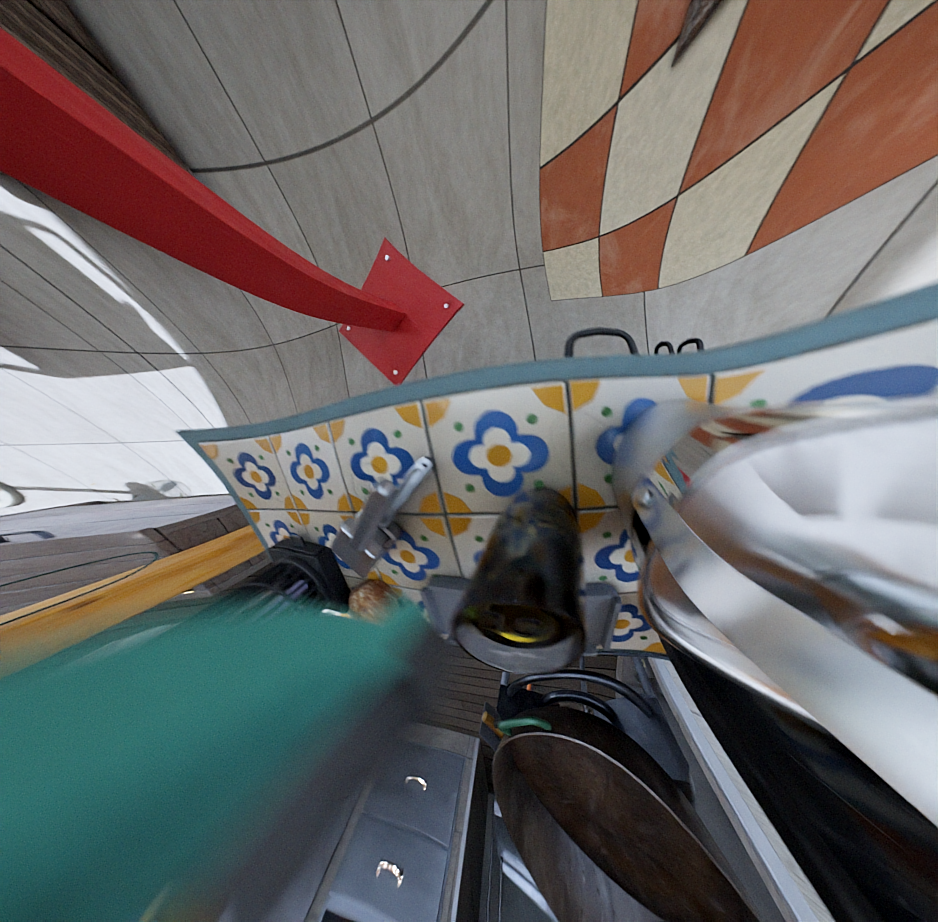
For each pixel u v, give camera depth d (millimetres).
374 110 824
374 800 2103
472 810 2026
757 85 684
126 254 1186
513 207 796
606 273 803
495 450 261
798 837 154
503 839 2149
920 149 691
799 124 689
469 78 759
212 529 1301
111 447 1690
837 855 152
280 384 1269
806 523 98
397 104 807
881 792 165
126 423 1591
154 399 1484
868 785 166
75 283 1288
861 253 726
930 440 89
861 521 96
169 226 442
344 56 818
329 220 941
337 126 858
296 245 1001
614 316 852
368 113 830
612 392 220
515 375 237
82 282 1279
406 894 1864
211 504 1453
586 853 569
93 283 1270
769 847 633
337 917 1940
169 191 431
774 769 164
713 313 780
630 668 1317
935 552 94
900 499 93
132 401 1515
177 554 1126
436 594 331
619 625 308
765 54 678
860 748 52
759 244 729
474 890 2073
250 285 512
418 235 885
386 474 298
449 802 1994
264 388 1303
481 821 2208
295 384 1247
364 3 787
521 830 552
